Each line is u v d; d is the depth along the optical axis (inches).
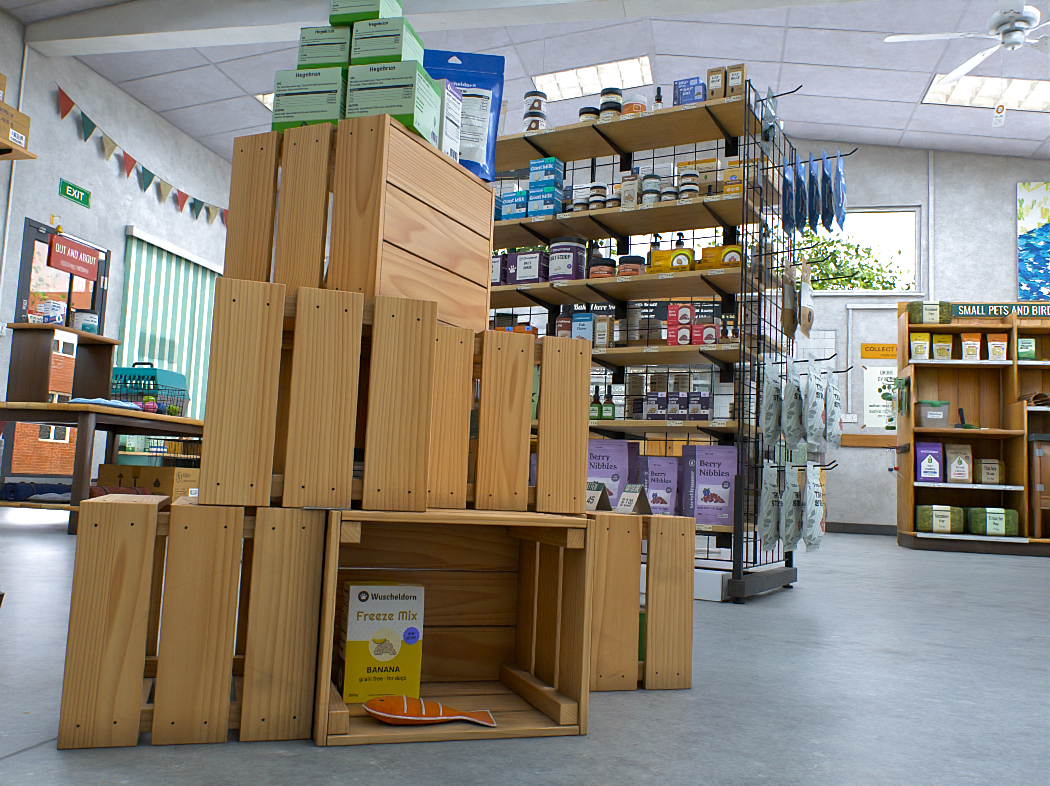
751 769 42.45
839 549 232.70
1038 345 266.72
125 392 204.04
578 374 57.87
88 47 268.83
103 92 302.31
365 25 54.77
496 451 55.74
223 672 43.02
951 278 348.95
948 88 308.75
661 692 57.82
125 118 313.62
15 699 48.89
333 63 55.44
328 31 55.75
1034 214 343.71
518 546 57.90
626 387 139.24
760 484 124.26
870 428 349.28
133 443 311.03
